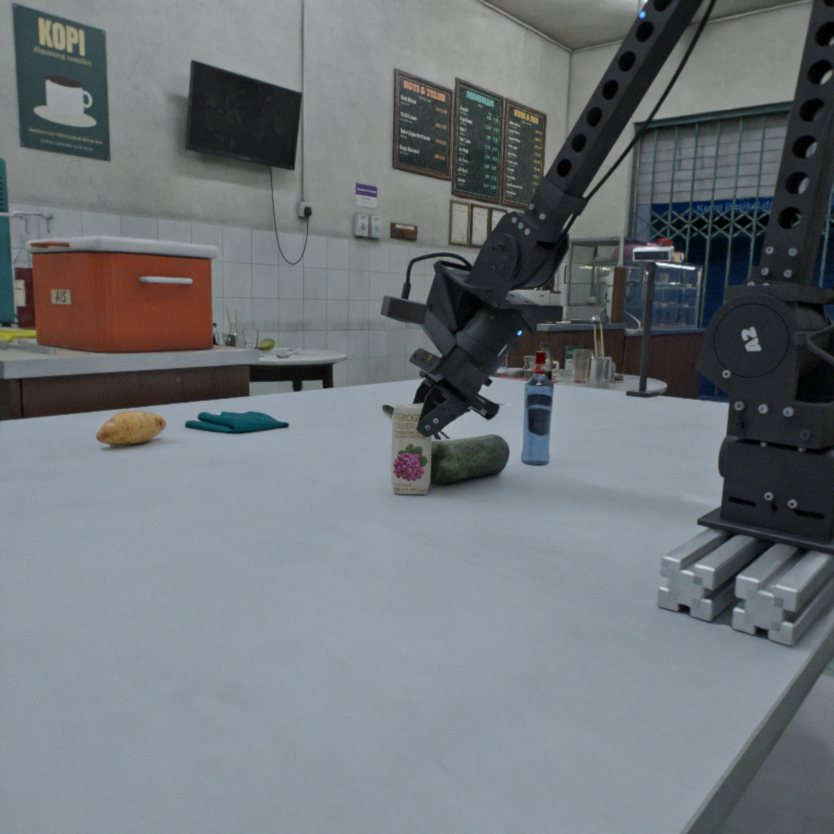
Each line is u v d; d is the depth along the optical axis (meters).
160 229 3.830
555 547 0.671
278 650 0.462
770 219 0.592
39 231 3.376
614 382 2.592
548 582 0.586
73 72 3.402
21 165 3.287
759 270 0.602
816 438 0.557
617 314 4.733
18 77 3.228
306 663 0.447
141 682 0.420
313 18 4.421
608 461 1.041
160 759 0.351
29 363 1.306
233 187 4.142
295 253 4.534
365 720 0.388
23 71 3.241
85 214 3.525
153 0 3.654
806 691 0.528
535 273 0.770
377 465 0.977
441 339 0.811
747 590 0.499
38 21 3.262
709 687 0.432
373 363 5.193
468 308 0.835
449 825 0.313
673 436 1.254
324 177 4.643
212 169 4.026
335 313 4.853
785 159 0.580
